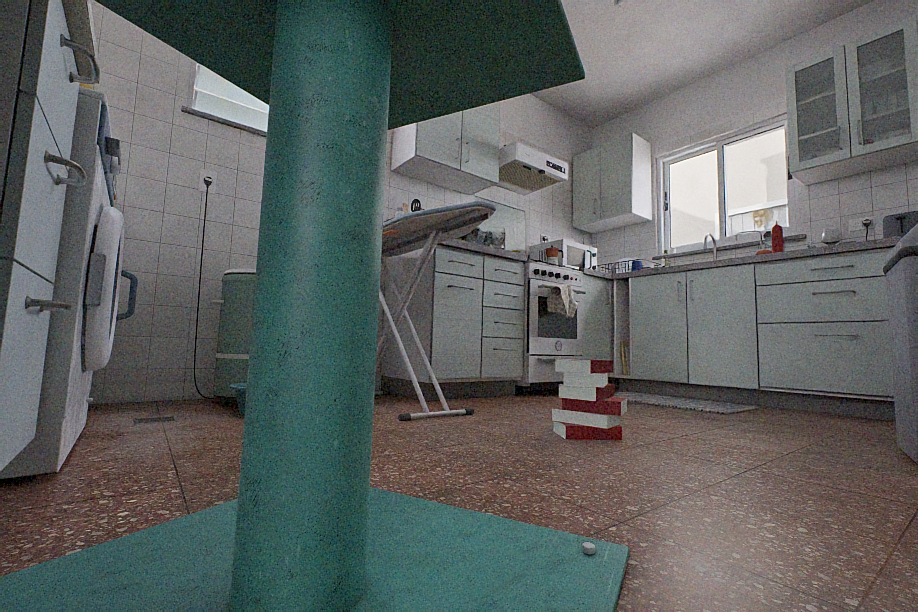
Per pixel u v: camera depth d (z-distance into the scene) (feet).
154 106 6.667
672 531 2.335
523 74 2.173
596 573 1.789
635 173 11.637
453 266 7.738
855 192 8.643
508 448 4.135
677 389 9.508
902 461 4.103
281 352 1.452
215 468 3.210
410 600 1.560
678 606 1.646
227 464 3.322
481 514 2.380
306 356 1.452
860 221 8.524
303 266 1.478
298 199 1.501
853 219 8.614
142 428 4.521
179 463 3.309
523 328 8.763
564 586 1.684
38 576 1.640
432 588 1.642
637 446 4.396
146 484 2.818
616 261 11.745
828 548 2.186
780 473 3.553
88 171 3.033
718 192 10.842
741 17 9.204
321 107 1.539
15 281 1.957
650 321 9.907
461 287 7.665
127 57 6.492
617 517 2.507
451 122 8.950
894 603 1.712
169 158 6.748
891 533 2.399
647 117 12.469
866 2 8.716
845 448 4.612
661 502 2.780
